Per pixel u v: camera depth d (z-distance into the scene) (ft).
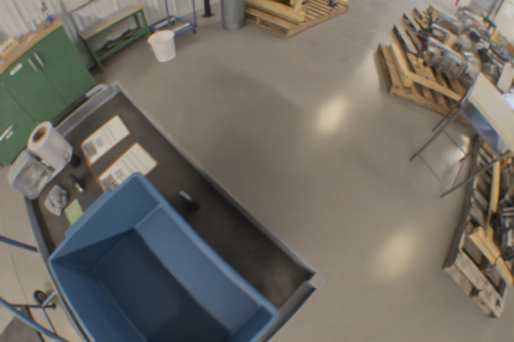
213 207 1.723
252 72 6.622
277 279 1.474
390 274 3.900
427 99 5.894
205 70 6.691
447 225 4.313
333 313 3.617
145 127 2.091
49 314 3.244
